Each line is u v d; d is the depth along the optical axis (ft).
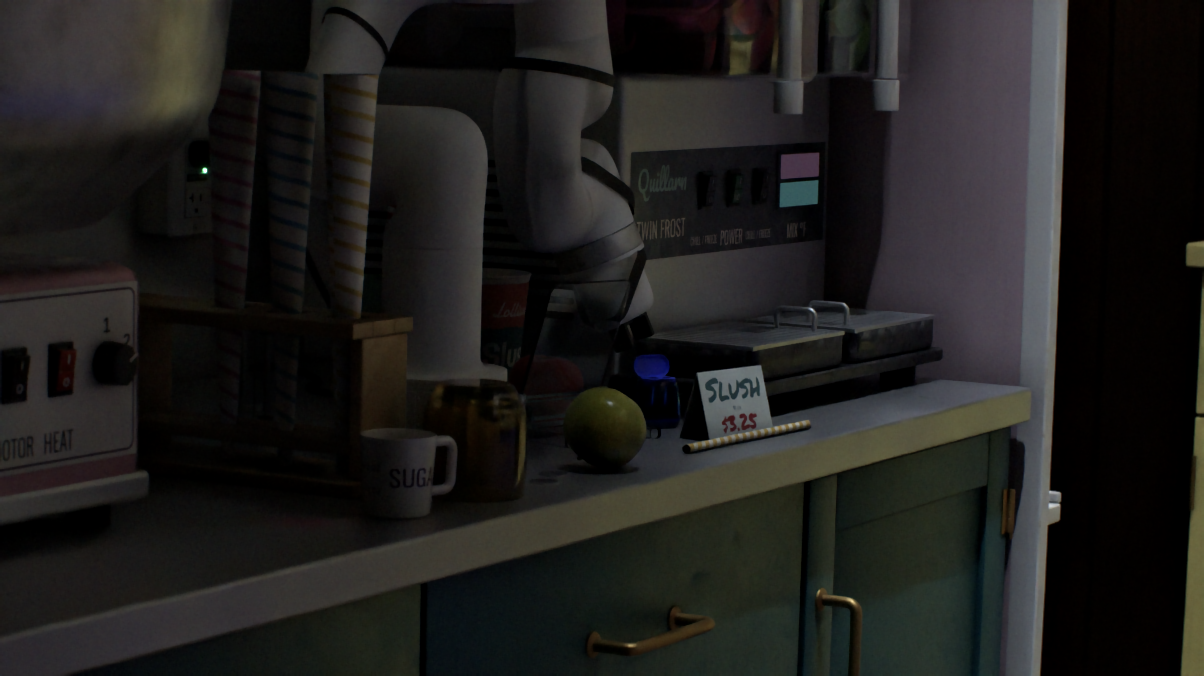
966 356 10.307
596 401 8.046
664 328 9.513
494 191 9.442
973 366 10.297
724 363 9.147
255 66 10.107
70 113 6.245
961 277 10.292
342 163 7.561
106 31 6.262
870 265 10.459
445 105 9.508
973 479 9.906
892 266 10.418
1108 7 14.334
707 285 9.732
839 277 10.522
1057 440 14.652
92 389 6.874
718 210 9.752
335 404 7.670
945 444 9.691
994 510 10.080
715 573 8.422
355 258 7.605
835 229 10.514
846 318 9.780
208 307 7.797
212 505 7.379
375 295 9.377
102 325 6.887
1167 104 14.228
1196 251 12.367
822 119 10.345
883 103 9.865
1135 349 14.414
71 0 6.176
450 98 9.497
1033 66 10.097
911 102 10.330
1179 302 14.283
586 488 7.799
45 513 6.761
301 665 6.764
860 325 9.788
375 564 6.886
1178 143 14.218
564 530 7.592
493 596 7.437
